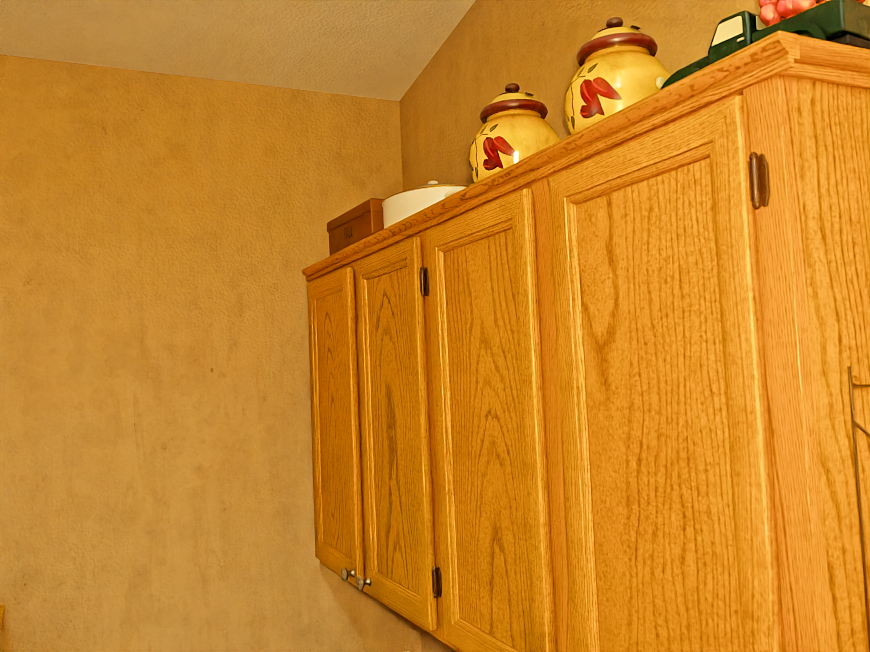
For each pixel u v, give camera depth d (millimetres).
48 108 1969
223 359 2103
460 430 1347
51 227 1952
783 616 765
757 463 764
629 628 953
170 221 2072
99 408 1967
